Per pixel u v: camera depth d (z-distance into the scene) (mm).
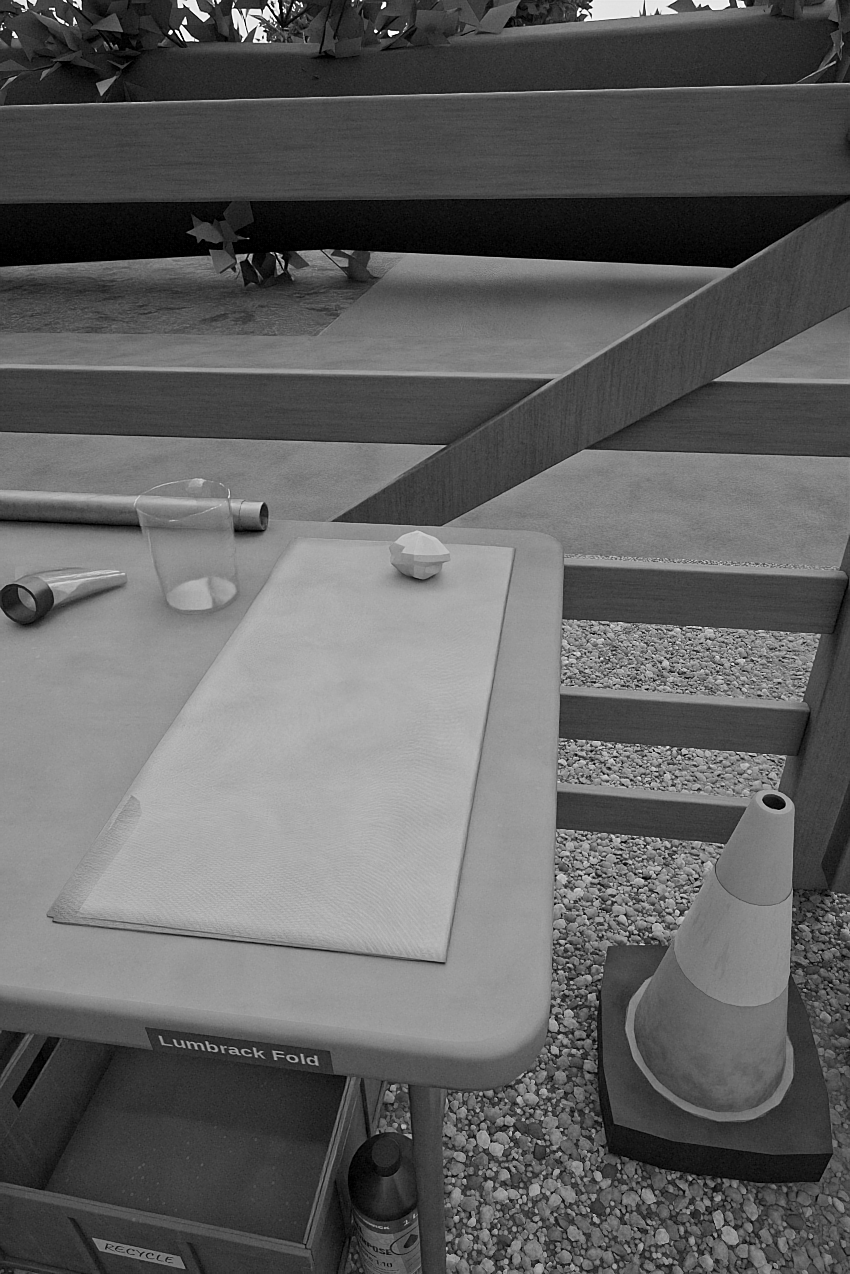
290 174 845
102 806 553
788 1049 1087
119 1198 1006
